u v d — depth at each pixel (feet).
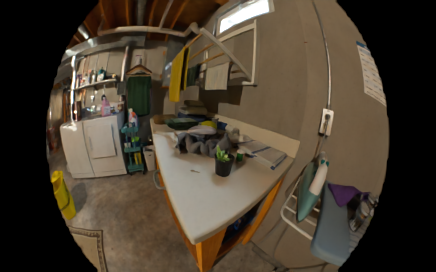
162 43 5.267
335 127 0.957
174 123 2.210
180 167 1.111
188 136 1.363
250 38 1.977
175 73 2.255
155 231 2.328
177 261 1.625
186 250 2.035
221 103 3.167
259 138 2.164
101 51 2.574
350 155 0.711
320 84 1.067
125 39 2.929
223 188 0.901
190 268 1.510
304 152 1.457
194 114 3.265
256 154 1.449
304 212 0.538
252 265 1.635
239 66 1.779
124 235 1.638
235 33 2.230
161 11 2.813
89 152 2.577
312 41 0.911
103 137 3.035
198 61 4.132
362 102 0.425
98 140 2.857
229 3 2.124
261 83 2.028
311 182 0.705
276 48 1.556
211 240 0.732
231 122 2.806
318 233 0.347
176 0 2.286
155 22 3.621
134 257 1.165
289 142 1.635
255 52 1.820
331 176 1.001
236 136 2.099
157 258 1.501
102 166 3.204
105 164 3.326
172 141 1.708
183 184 0.880
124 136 4.781
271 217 1.986
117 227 1.727
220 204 0.730
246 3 1.780
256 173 1.152
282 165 1.344
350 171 0.681
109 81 3.548
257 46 1.798
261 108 2.123
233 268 1.606
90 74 2.344
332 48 0.637
